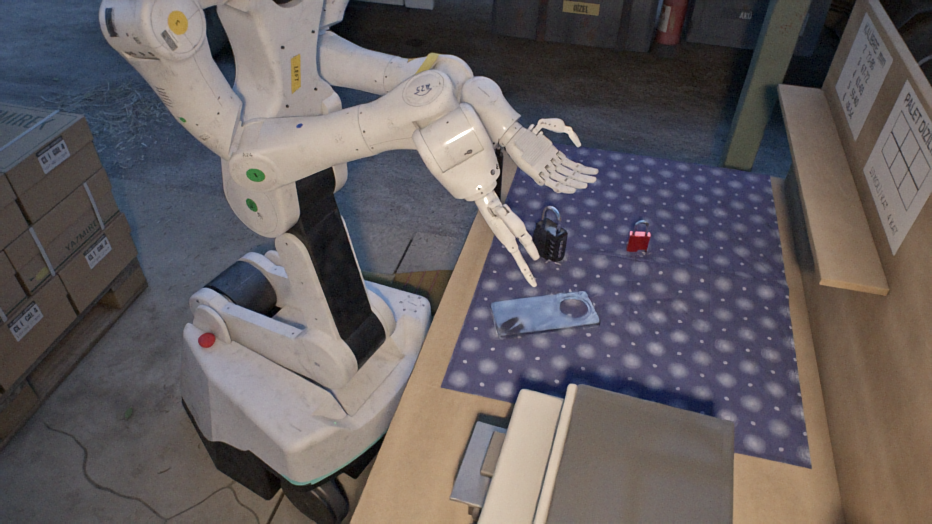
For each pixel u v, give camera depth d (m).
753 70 1.712
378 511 0.846
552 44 3.893
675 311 1.124
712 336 1.082
